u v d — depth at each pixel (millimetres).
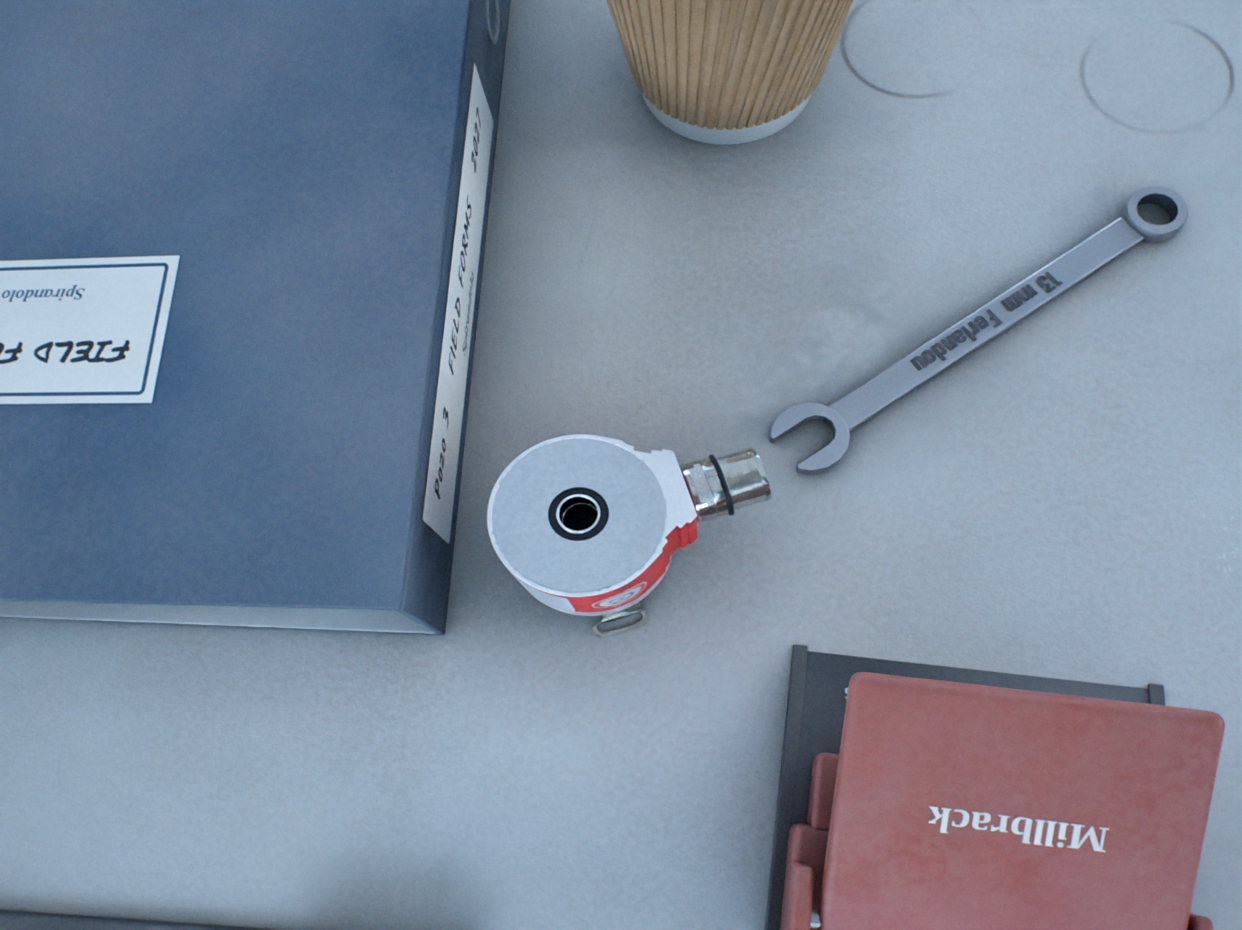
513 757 402
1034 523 415
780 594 413
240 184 414
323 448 377
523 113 481
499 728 405
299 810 401
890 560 414
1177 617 401
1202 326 433
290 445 379
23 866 402
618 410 438
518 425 439
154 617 423
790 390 436
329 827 399
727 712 402
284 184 411
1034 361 433
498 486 374
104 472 387
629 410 438
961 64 474
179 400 391
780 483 425
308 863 396
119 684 419
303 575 364
